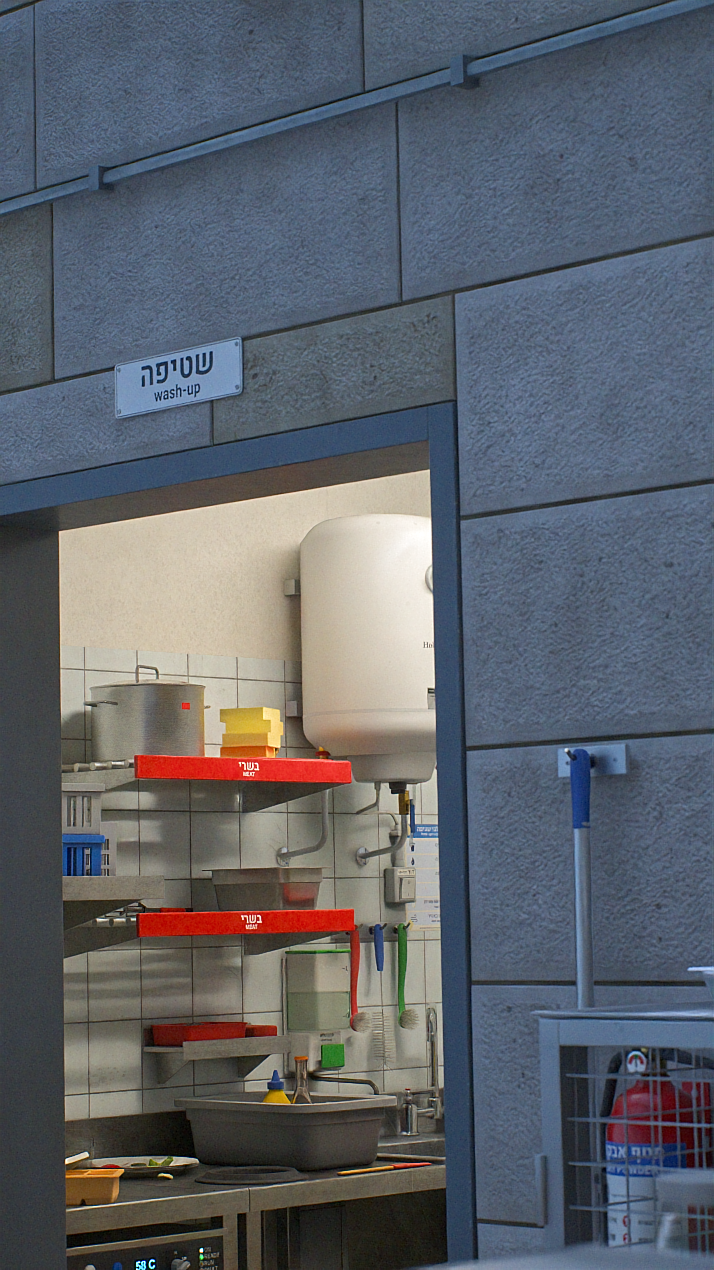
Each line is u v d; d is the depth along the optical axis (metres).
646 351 3.823
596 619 3.858
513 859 3.939
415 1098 6.673
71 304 4.684
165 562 6.269
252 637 6.441
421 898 6.767
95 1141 5.969
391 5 4.200
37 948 4.875
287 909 6.072
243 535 6.448
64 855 5.468
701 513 3.742
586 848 3.786
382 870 6.680
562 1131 3.260
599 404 3.875
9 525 4.895
